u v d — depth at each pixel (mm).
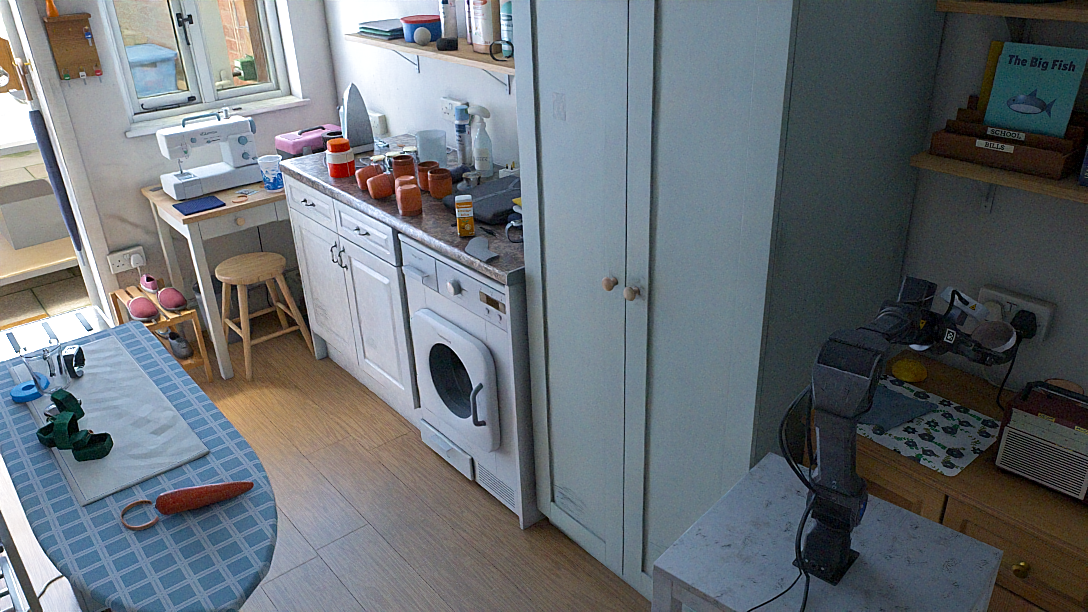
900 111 1727
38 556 2631
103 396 1768
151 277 3622
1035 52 1561
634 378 2029
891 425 1728
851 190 1704
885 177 1779
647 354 1969
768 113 1487
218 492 1430
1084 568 1423
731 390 1782
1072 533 1446
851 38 1523
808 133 1534
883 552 1413
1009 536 1514
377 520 2729
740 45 1497
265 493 1464
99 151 3456
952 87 1769
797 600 1325
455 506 2778
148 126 3553
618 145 1814
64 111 3312
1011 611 1559
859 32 1534
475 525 2691
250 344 3523
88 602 2341
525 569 2508
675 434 1988
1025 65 1578
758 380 1717
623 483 2210
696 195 1694
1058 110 1548
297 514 2769
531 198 2126
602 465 2274
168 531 1384
